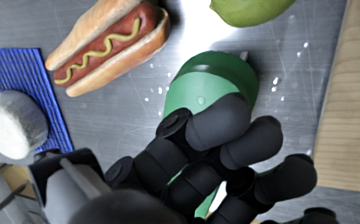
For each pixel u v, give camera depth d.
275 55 0.224
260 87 0.245
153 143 0.086
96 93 0.338
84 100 0.354
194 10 0.231
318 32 0.202
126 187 0.080
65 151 0.442
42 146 0.467
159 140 0.085
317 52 0.210
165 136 0.084
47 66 0.287
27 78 0.372
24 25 0.323
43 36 0.320
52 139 0.435
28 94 0.395
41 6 0.296
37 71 0.361
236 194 0.096
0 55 0.368
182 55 0.259
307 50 0.212
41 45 0.330
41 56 0.341
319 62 0.213
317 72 0.218
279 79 0.234
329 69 0.213
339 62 0.184
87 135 0.395
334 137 0.214
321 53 0.209
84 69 0.270
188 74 0.192
